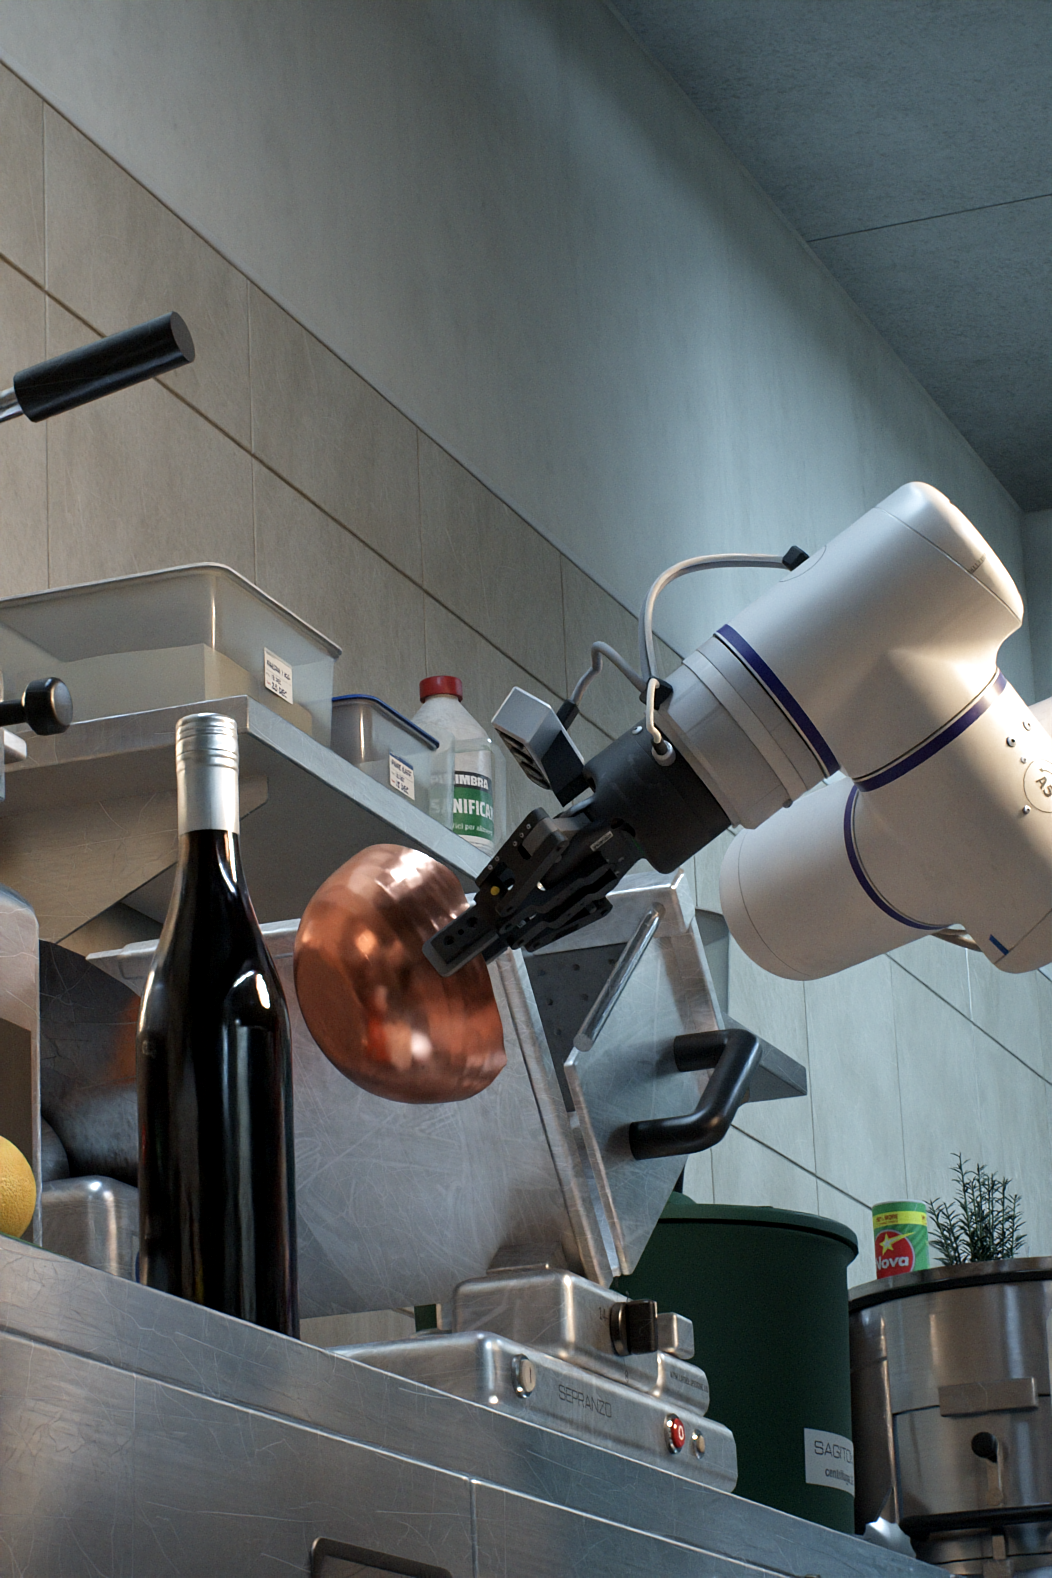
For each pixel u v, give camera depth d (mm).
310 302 4155
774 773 2312
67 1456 1719
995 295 6109
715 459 5376
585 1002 2762
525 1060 2529
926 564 2305
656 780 2310
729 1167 4979
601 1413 2514
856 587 2308
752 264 5671
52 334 3572
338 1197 2611
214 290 3913
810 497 5773
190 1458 1826
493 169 4730
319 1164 2605
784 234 5845
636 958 2649
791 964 2481
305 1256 2633
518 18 4891
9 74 3567
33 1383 1701
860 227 5866
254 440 3950
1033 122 5578
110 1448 1756
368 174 4357
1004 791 2317
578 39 5094
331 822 3334
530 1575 2182
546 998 2768
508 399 4664
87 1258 2540
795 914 2444
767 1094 4299
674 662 5064
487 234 4679
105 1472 1749
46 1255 1754
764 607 2327
